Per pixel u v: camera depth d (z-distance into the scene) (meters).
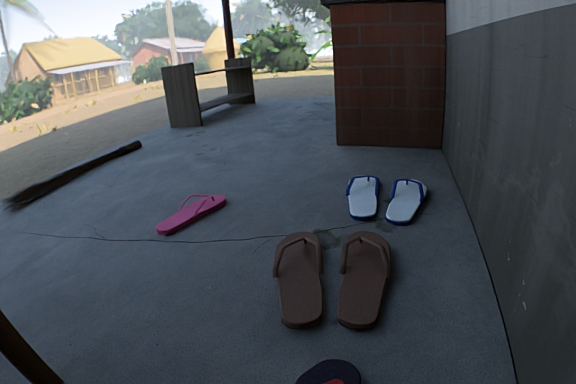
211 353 0.414
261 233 0.717
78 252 0.676
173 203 0.904
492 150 0.545
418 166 1.025
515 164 0.425
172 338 0.440
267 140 1.474
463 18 0.718
